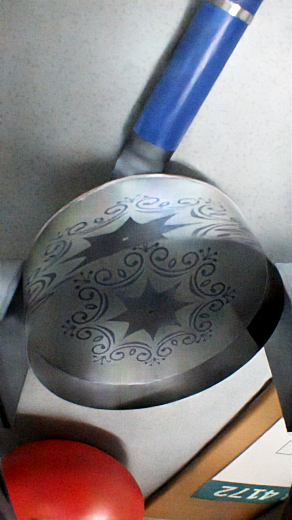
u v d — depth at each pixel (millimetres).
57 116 88
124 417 146
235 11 66
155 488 181
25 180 96
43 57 80
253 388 138
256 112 87
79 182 97
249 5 66
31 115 87
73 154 93
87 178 96
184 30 77
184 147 92
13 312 88
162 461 165
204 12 68
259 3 67
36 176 95
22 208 100
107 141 91
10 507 62
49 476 122
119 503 124
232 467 159
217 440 151
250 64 81
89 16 75
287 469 163
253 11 68
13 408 86
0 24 75
